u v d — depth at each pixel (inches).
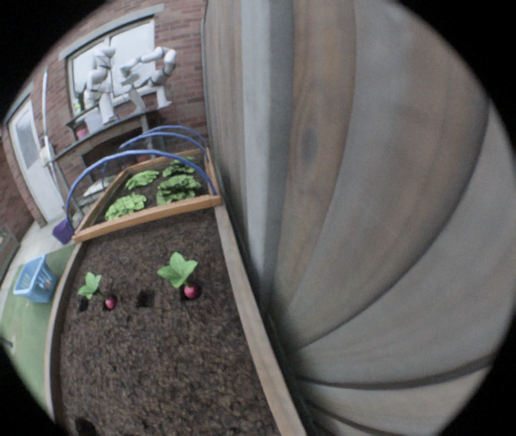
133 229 19.14
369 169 3.43
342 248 5.34
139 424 4.04
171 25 21.73
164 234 18.51
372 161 3.24
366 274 4.46
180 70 39.69
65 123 26.39
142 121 36.05
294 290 11.25
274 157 7.27
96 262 14.90
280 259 12.12
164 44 28.06
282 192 8.83
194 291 13.18
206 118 58.60
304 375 11.64
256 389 7.58
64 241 37.22
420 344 2.10
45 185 39.80
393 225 3.21
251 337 9.23
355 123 3.19
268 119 5.94
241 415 6.23
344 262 5.39
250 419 5.97
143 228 19.46
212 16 12.57
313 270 7.54
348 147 3.78
